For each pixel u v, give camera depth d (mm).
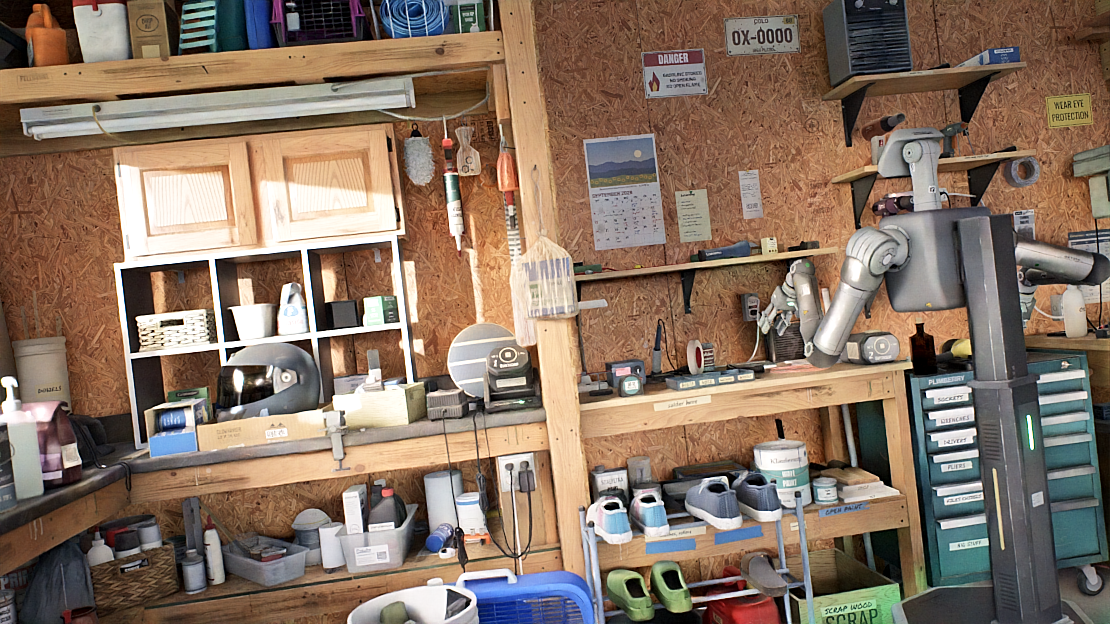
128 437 3002
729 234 3265
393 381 2861
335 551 2619
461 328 3151
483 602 2180
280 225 2765
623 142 3219
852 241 2214
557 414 2512
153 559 2495
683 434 3242
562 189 3195
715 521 2288
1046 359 2920
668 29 3242
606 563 2585
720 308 3260
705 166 3256
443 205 3146
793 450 2693
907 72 3051
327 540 2615
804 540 2365
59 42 2427
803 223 3297
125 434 3001
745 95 3274
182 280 3041
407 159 2860
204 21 2493
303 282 3090
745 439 3268
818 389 2661
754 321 3274
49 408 2067
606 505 2495
